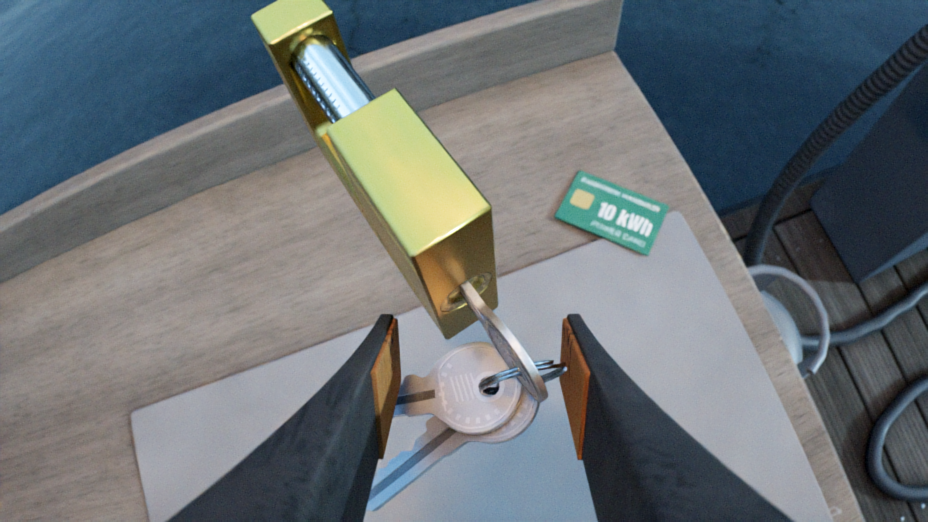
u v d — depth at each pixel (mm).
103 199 476
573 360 124
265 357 453
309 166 525
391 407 130
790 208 1364
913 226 999
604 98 524
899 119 945
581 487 386
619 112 516
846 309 1241
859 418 1134
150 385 452
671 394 406
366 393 107
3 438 442
